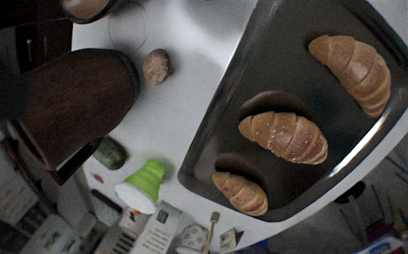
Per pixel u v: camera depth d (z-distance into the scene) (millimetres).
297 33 149
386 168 979
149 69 192
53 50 1013
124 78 198
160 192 393
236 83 200
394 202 1098
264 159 247
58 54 1088
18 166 1328
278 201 289
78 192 3364
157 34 200
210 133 250
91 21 148
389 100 135
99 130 183
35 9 650
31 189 1743
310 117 192
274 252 2364
